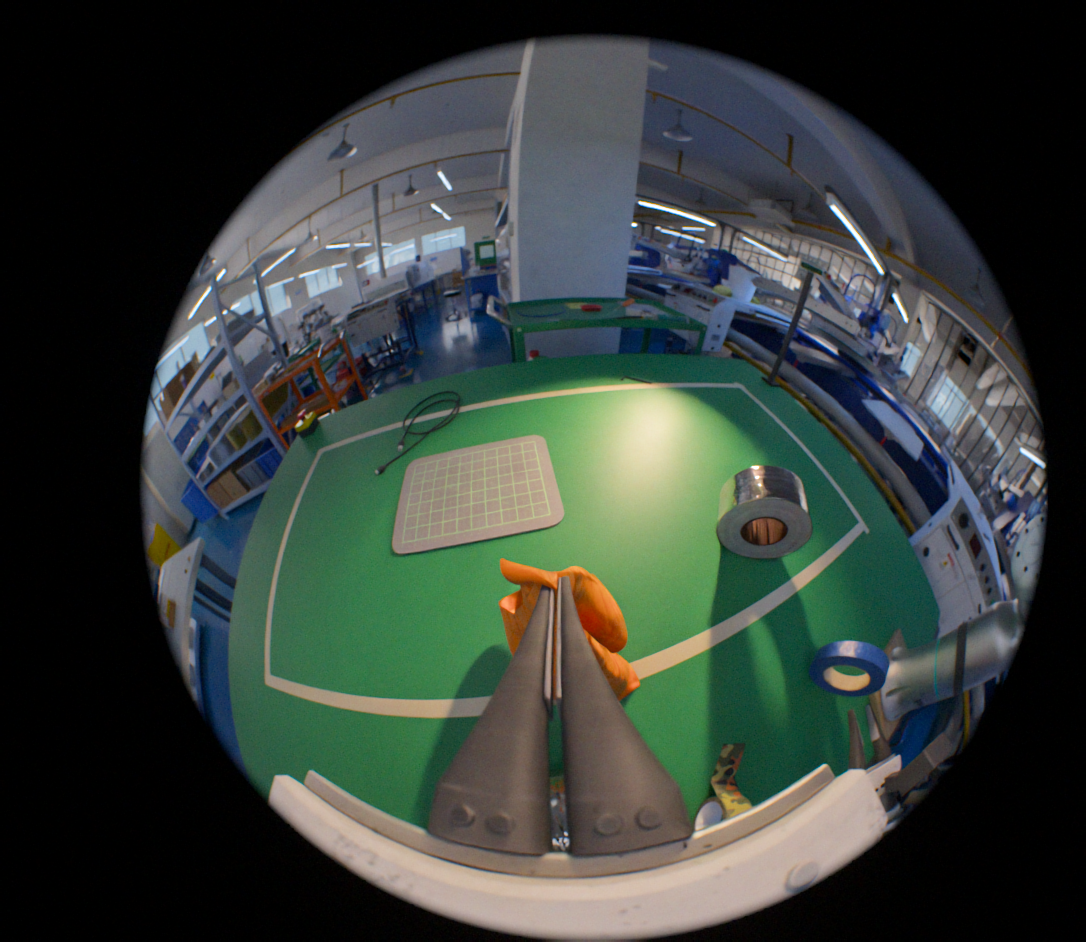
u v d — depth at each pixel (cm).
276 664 13.6
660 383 70.9
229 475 70.1
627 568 35.5
